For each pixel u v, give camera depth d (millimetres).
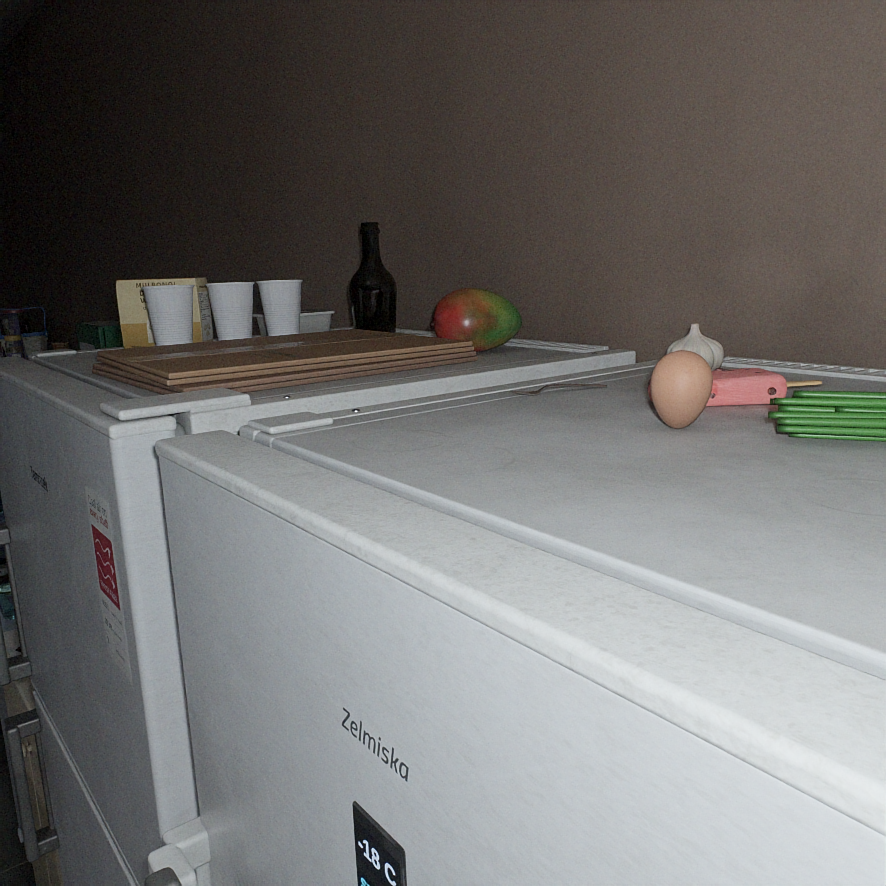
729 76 926
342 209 1641
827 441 533
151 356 939
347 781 429
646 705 245
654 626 277
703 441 545
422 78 1368
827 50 837
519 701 297
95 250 3131
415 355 951
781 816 214
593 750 269
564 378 832
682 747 237
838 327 873
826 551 342
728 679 242
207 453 555
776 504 407
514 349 1115
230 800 599
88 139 2958
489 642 305
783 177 895
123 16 2456
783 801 212
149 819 784
